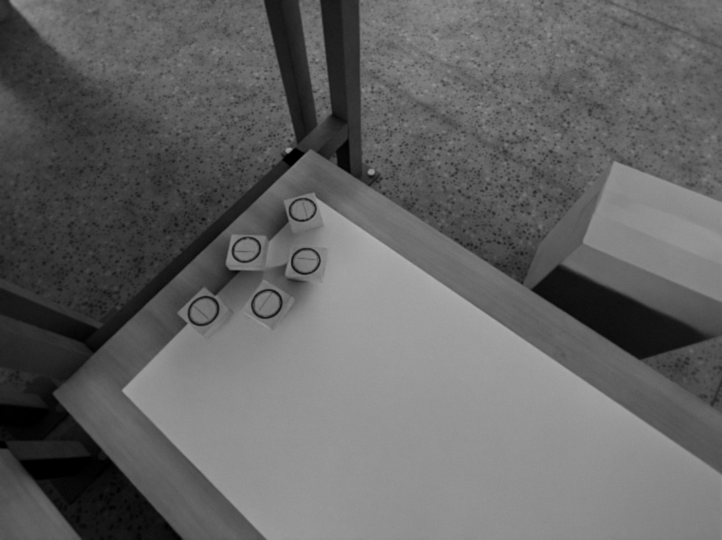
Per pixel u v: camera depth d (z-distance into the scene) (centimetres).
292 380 50.6
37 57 108.4
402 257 57.6
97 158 93.8
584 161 92.0
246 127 97.3
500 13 114.0
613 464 46.3
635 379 50.3
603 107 98.8
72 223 86.5
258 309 51.9
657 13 113.3
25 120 98.9
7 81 104.7
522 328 53.2
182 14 115.3
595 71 104.0
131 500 64.7
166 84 103.6
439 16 113.8
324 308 54.5
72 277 81.2
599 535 43.5
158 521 63.4
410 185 89.7
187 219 86.6
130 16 115.1
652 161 91.8
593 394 49.5
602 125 96.4
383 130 96.4
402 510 44.6
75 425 68.9
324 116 98.5
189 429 48.3
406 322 53.6
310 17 114.1
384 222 60.2
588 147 93.7
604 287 58.9
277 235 59.3
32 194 89.7
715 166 91.0
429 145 94.4
